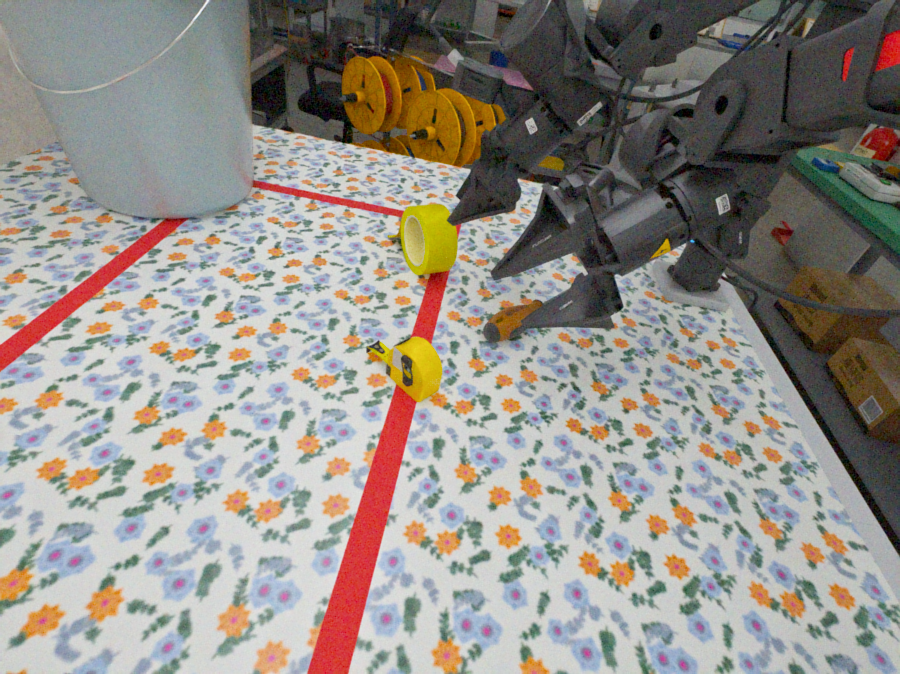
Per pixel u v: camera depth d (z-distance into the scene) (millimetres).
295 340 480
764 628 341
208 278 530
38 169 641
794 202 3942
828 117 281
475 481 392
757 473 450
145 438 372
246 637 285
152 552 312
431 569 333
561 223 384
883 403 1580
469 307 571
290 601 304
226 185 613
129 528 320
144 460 358
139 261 532
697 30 433
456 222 534
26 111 654
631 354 555
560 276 661
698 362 565
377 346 479
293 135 879
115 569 301
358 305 539
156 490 343
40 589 286
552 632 316
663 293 666
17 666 258
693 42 435
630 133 425
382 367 472
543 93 458
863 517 436
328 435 402
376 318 527
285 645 286
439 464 399
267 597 303
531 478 403
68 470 343
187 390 412
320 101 2543
